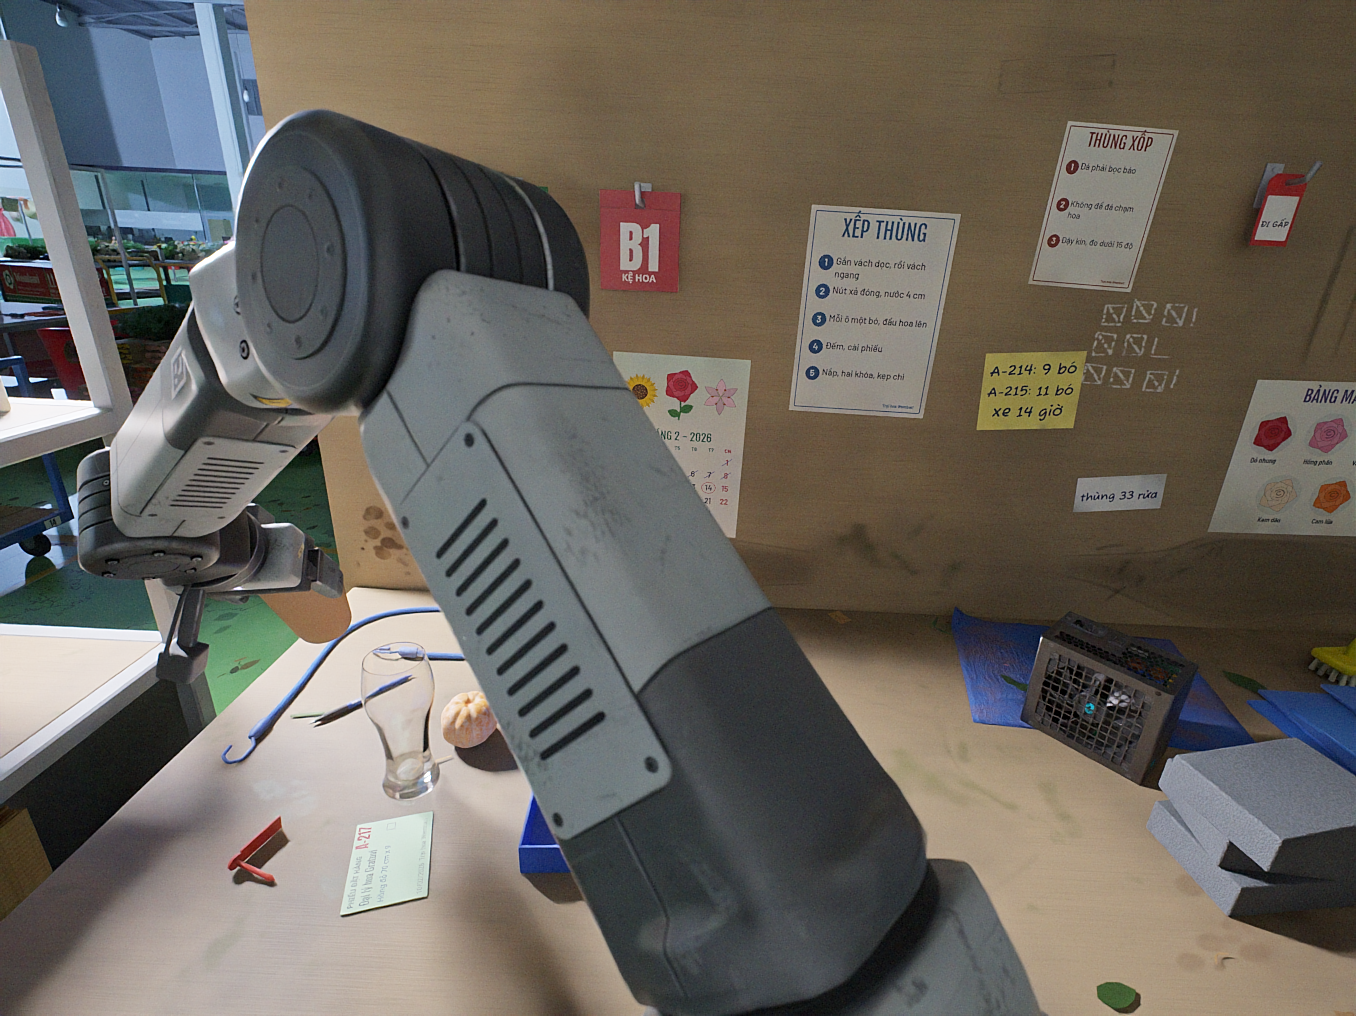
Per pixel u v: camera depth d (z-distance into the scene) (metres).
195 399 0.306
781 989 0.154
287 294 0.222
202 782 0.751
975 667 1.023
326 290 0.209
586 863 0.189
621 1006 0.550
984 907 0.185
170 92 24.513
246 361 0.272
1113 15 0.855
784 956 0.154
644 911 0.178
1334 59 0.868
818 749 0.192
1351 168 0.914
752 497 1.106
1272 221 0.908
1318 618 1.168
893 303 0.989
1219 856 0.651
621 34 0.873
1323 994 0.583
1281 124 0.896
